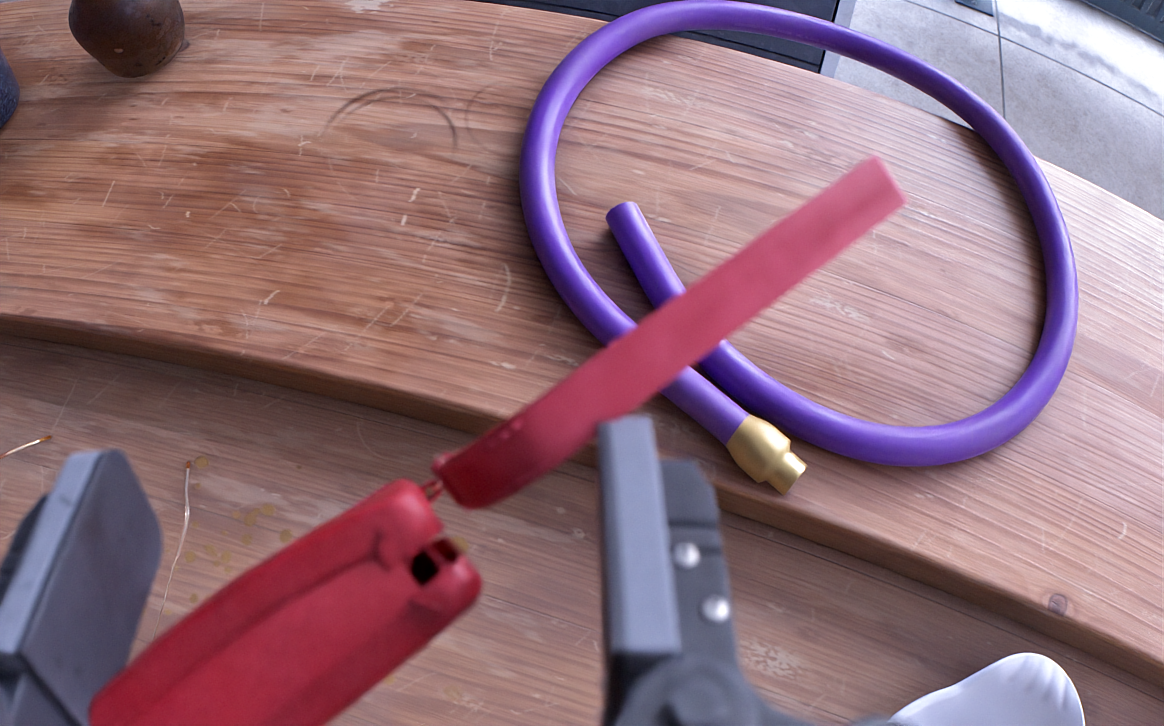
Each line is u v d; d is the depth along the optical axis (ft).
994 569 1.011
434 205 1.294
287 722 0.377
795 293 1.122
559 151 1.241
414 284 1.294
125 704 0.384
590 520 1.305
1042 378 0.948
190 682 0.379
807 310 1.115
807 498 1.105
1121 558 0.941
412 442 1.394
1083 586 0.962
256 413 1.476
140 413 1.540
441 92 1.306
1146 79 2.892
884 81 3.476
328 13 1.383
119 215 1.462
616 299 1.202
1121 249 0.939
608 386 0.329
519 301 1.245
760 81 1.147
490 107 1.279
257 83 1.409
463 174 1.284
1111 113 3.004
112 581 0.406
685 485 0.321
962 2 3.293
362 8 1.364
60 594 0.364
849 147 1.099
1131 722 1.007
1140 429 0.932
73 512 0.380
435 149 1.301
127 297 1.439
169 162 1.444
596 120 1.226
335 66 1.367
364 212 1.327
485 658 1.336
